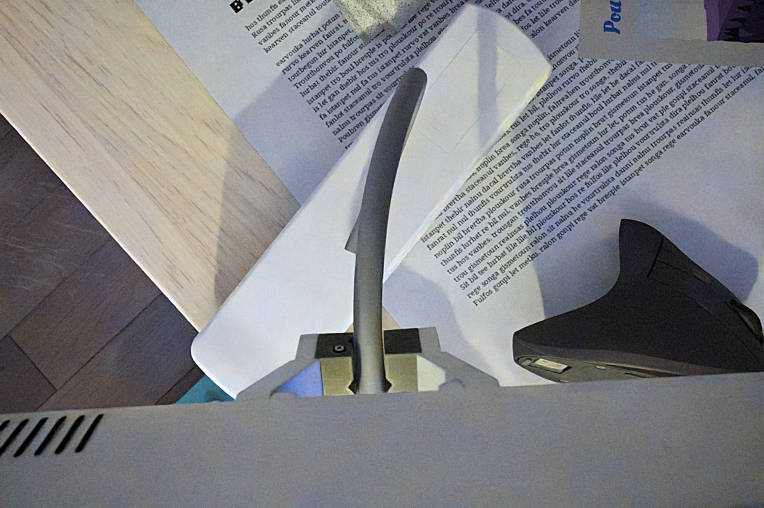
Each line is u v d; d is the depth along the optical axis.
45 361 1.074
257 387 0.147
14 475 0.109
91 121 0.328
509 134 0.319
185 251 0.323
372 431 0.116
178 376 1.064
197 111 0.326
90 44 0.330
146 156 0.326
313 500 0.100
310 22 0.325
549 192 0.317
